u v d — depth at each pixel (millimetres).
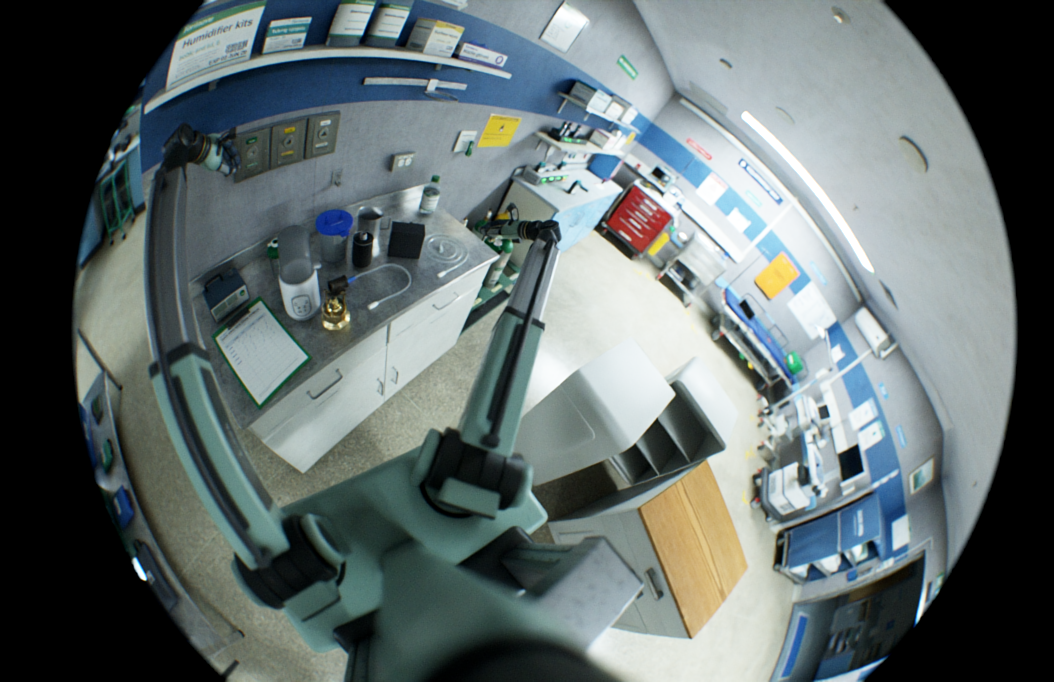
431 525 439
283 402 620
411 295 987
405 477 471
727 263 4068
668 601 812
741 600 1578
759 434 3319
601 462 1978
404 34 548
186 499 475
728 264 4066
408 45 554
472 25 688
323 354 708
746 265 3910
